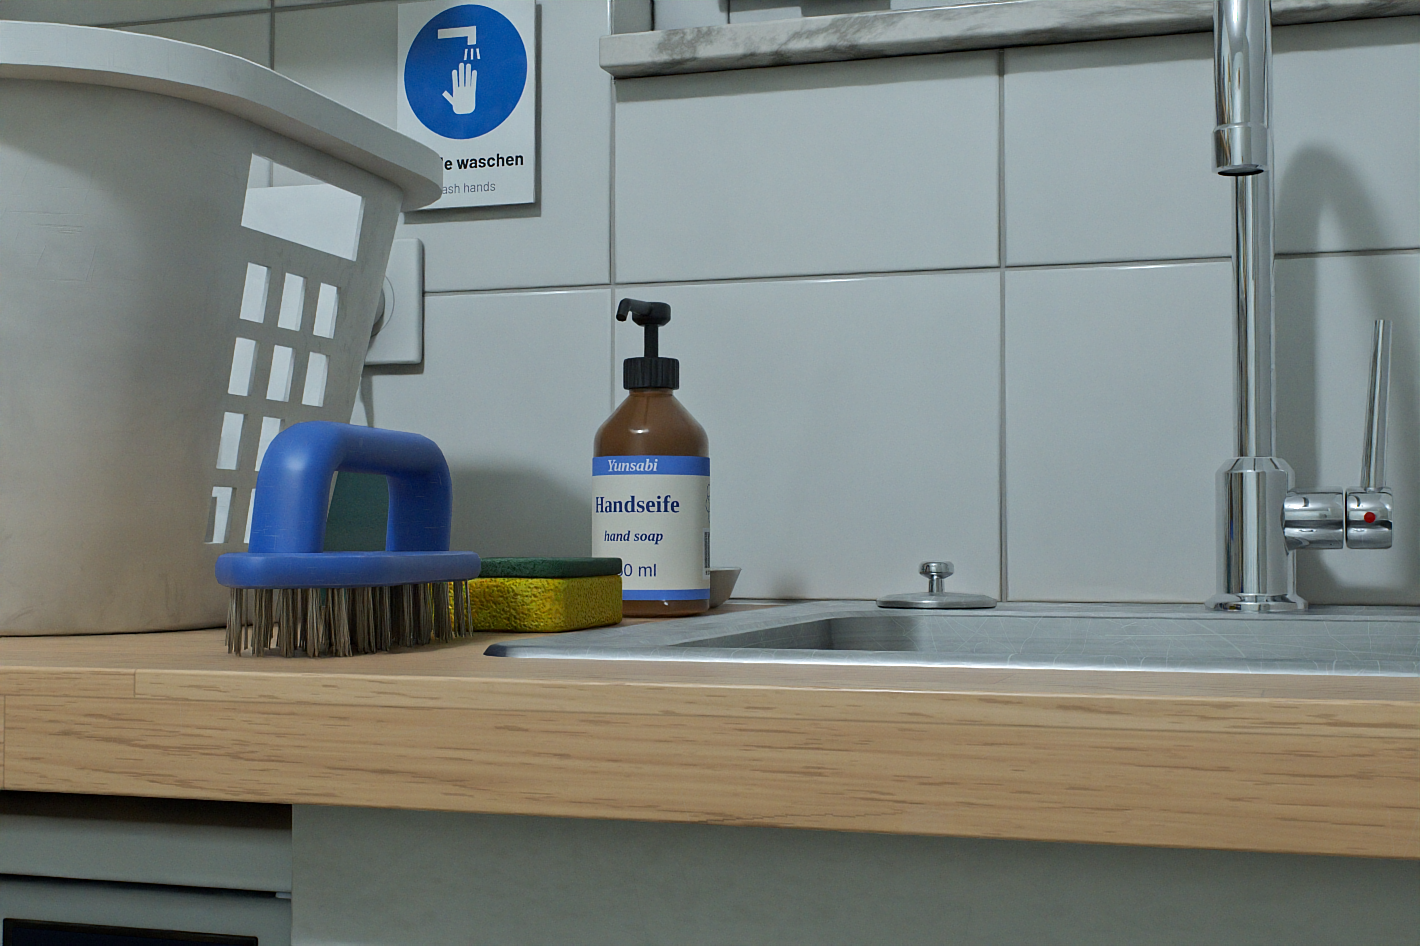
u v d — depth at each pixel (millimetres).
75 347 759
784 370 1170
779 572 1167
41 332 753
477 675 558
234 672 575
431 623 768
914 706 508
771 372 1172
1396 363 1058
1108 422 1107
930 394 1141
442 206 1233
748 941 562
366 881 602
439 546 756
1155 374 1099
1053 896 535
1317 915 513
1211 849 484
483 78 1227
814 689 517
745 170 1181
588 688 538
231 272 813
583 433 1210
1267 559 989
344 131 852
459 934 592
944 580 1135
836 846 555
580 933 579
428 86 1239
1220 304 1089
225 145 793
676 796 529
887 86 1155
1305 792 477
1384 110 1065
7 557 767
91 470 772
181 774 579
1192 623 970
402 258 1242
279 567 625
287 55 1286
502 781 545
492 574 815
